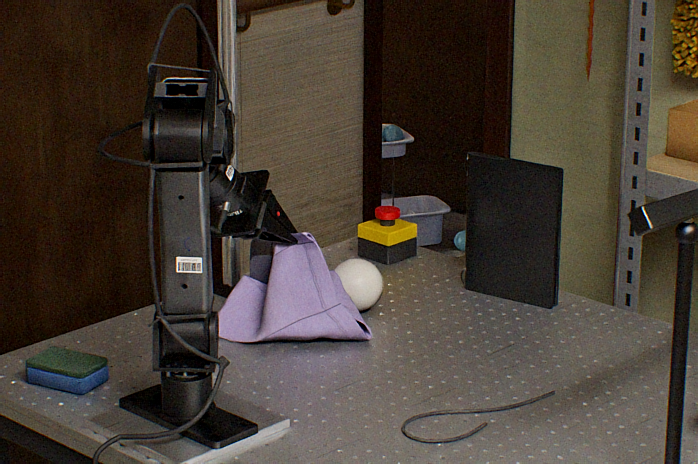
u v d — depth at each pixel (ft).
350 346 8.711
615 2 10.492
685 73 9.962
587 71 10.577
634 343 8.760
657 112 10.476
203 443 7.604
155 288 7.544
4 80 11.737
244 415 7.881
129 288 12.971
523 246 9.155
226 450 7.616
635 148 9.222
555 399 8.149
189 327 7.667
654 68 10.419
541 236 9.081
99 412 8.000
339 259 9.843
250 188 8.576
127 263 12.904
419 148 18.538
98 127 12.423
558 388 8.262
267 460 7.566
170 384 7.699
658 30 10.340
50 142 12.136
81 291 12.634
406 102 18.502
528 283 9.198
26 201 12.092
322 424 7.895
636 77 9.117
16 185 11.999
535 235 9.099
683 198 6.858
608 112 10.707
